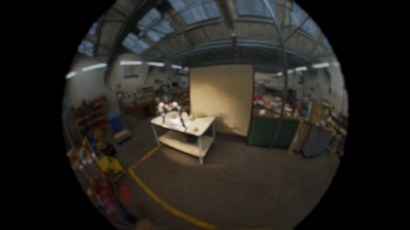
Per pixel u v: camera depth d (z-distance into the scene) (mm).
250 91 1673
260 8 974
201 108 2302
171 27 2836
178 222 469
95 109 2459
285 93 1206
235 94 1834
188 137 1950
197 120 1853
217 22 2508
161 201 761
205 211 687
